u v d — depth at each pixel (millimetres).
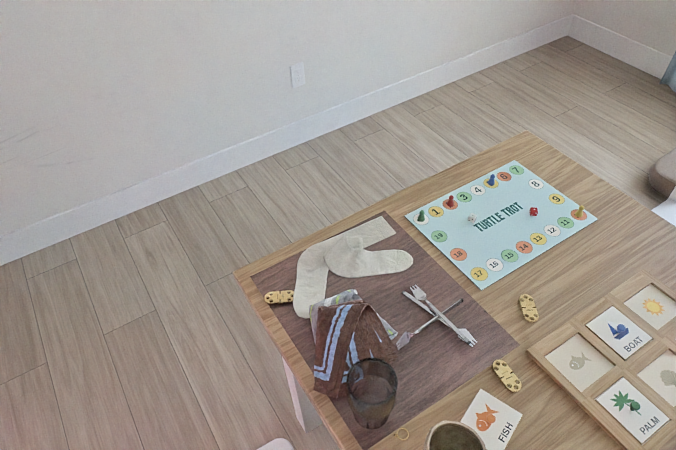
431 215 1191
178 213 2303
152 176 2278
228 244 2162
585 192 1231
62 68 1804
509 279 1059
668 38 2812
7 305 1982
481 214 1187
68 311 1952
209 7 1956
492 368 923
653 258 1084
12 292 2025
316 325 968
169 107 2119
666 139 2547
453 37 2784
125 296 1992
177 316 1919
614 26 3046
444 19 2665
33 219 2092
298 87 2418
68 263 2120
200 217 2281
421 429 851
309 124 2580
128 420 1648
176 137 2223
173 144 2237
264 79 2288
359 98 2660
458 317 999
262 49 2190
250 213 2287
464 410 871
